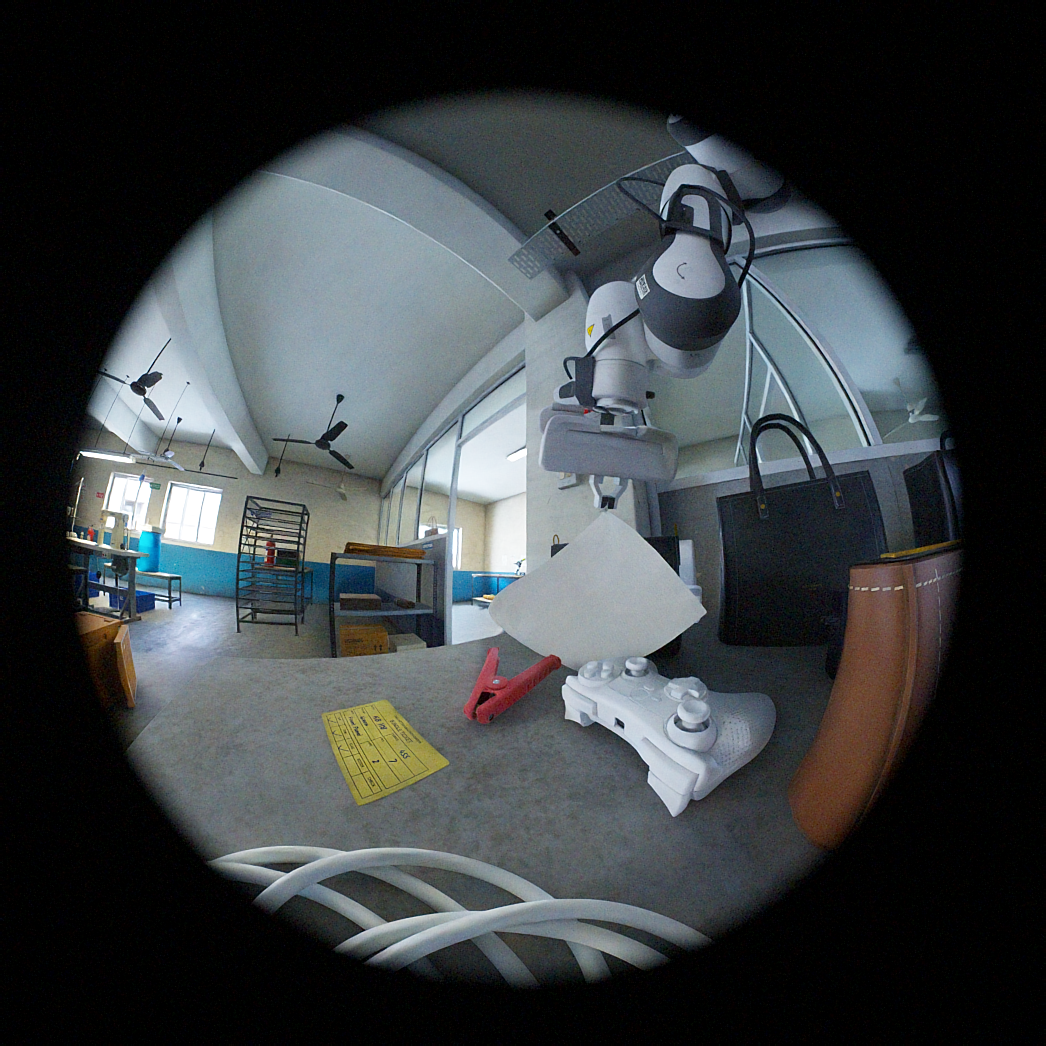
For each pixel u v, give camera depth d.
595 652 0.220
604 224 0.271
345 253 0.579
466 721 0.145
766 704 0.061
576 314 0.900
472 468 4.600
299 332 1.059
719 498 0.285
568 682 0.153
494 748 0.115
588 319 0.207
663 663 0.231
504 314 1.402
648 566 0.204
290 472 3.360
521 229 0.669
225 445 2.104
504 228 0.518
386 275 0.877
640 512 0.705
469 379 2.019
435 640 1.838
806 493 0.164
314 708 0.111
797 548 0.171
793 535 0.178
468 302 1.263
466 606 5.423
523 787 0.081
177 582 1.323
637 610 0.207
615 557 0.256
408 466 3.430
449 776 0.085
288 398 1.816
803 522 0.166
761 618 0.199
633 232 0.565
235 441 1.687
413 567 2.621
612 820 0.052
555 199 0.439
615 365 0.205
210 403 0.902
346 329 1.249
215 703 0.053
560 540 0.868
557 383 0.963
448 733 0.127
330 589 1.290
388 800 0.058
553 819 0.058
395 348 1.628
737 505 0.257
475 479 5.192
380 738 0.105
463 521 6.605
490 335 1.625
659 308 0.112
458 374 2.109
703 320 0.097
